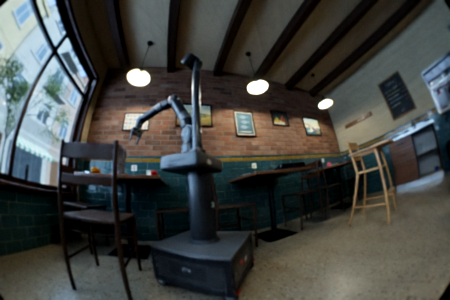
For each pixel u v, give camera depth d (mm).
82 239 1042
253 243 1387
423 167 900
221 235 909
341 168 2809
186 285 561
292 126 2690
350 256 578
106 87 1943
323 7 1207
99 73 1761
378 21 971
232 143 2231
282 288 535
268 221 1997
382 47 1431
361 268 402
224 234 929
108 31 1364
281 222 2042
